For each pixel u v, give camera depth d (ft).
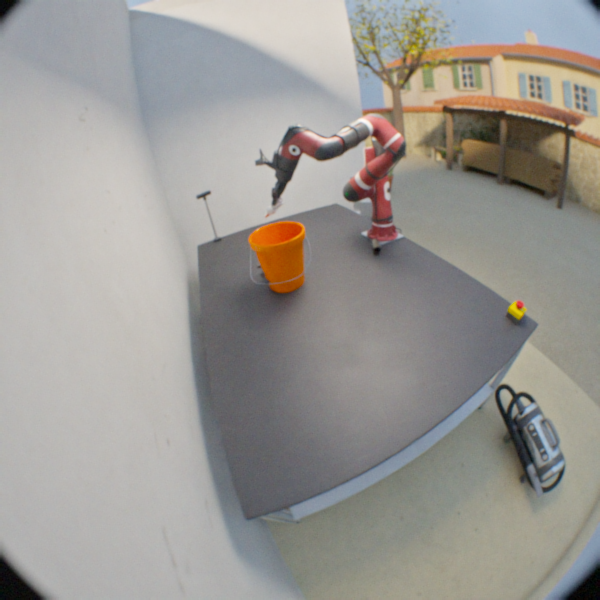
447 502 2.636
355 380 2.545
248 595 0.987
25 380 0.574
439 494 2.804
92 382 1.153
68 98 1.152
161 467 1.446
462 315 2.981
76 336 1.153
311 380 2.635
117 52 2.450
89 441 0.855
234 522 1.977
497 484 2.520
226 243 6.069
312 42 5.561
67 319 1.103
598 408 2.356
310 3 4.610
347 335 3.090
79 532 0.364
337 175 8.499
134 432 1.369
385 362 2.661
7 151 0.515
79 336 1.188
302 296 3.871
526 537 1.364
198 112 5.646
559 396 3.223
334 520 2.855
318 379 2.632
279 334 3.282
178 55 4.401
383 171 3.582
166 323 3.319
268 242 4.148
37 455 0.437
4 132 0.433
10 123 0.463
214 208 7.341
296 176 7.930
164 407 2.101
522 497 2.066
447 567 1.638
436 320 3.013
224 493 2.287
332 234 5.529
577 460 1.887
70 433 0.738
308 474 1.799
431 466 3.267
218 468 2.612
